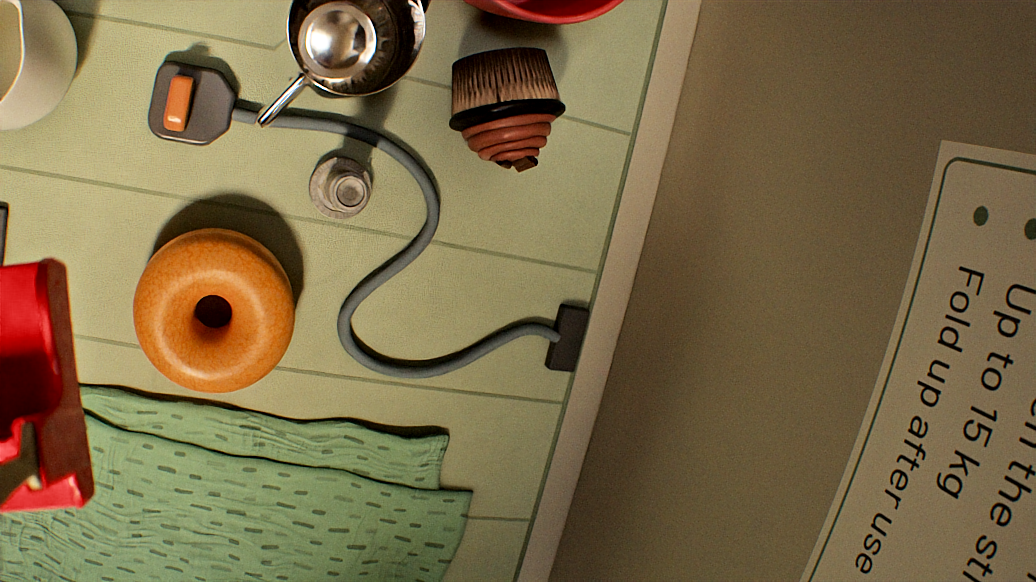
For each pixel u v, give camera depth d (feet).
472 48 1.444
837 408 1.172
